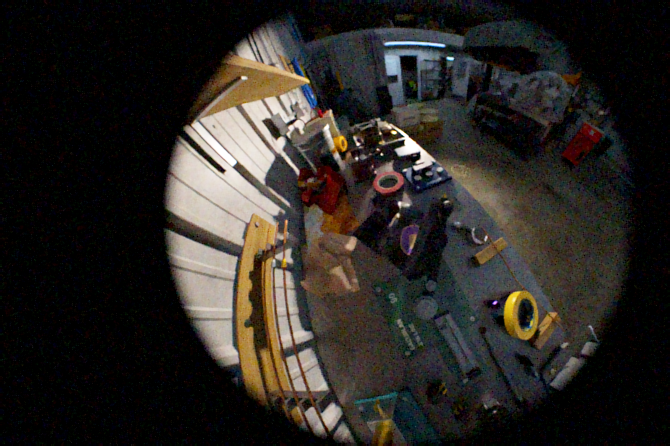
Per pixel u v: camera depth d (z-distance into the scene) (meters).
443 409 0.110
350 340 0.222
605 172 1.556
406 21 1.715
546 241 1.053
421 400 0.130
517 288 0.240
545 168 1.727
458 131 2.553
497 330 0.198
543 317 0.179
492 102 1.777
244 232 0.190
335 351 0.205
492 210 1.379
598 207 1.074
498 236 0.325
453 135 2.439
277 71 0.150
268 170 0.332
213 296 0.076
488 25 0.868
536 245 1.060
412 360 0.191
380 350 0.209
